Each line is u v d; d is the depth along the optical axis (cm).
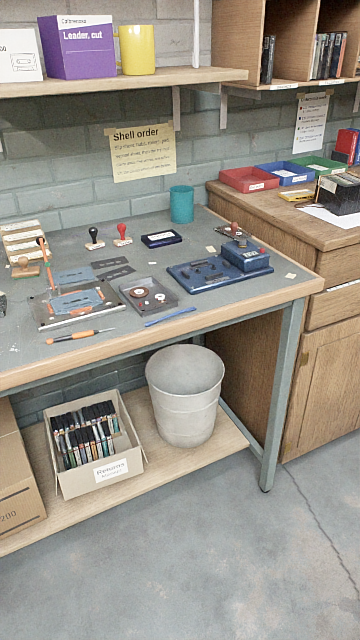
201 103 128.0
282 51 118.6
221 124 133.9
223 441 144.2
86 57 88.1
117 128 120.9
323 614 115.8
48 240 119.4
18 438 121.9
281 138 147.1
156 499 145.2
